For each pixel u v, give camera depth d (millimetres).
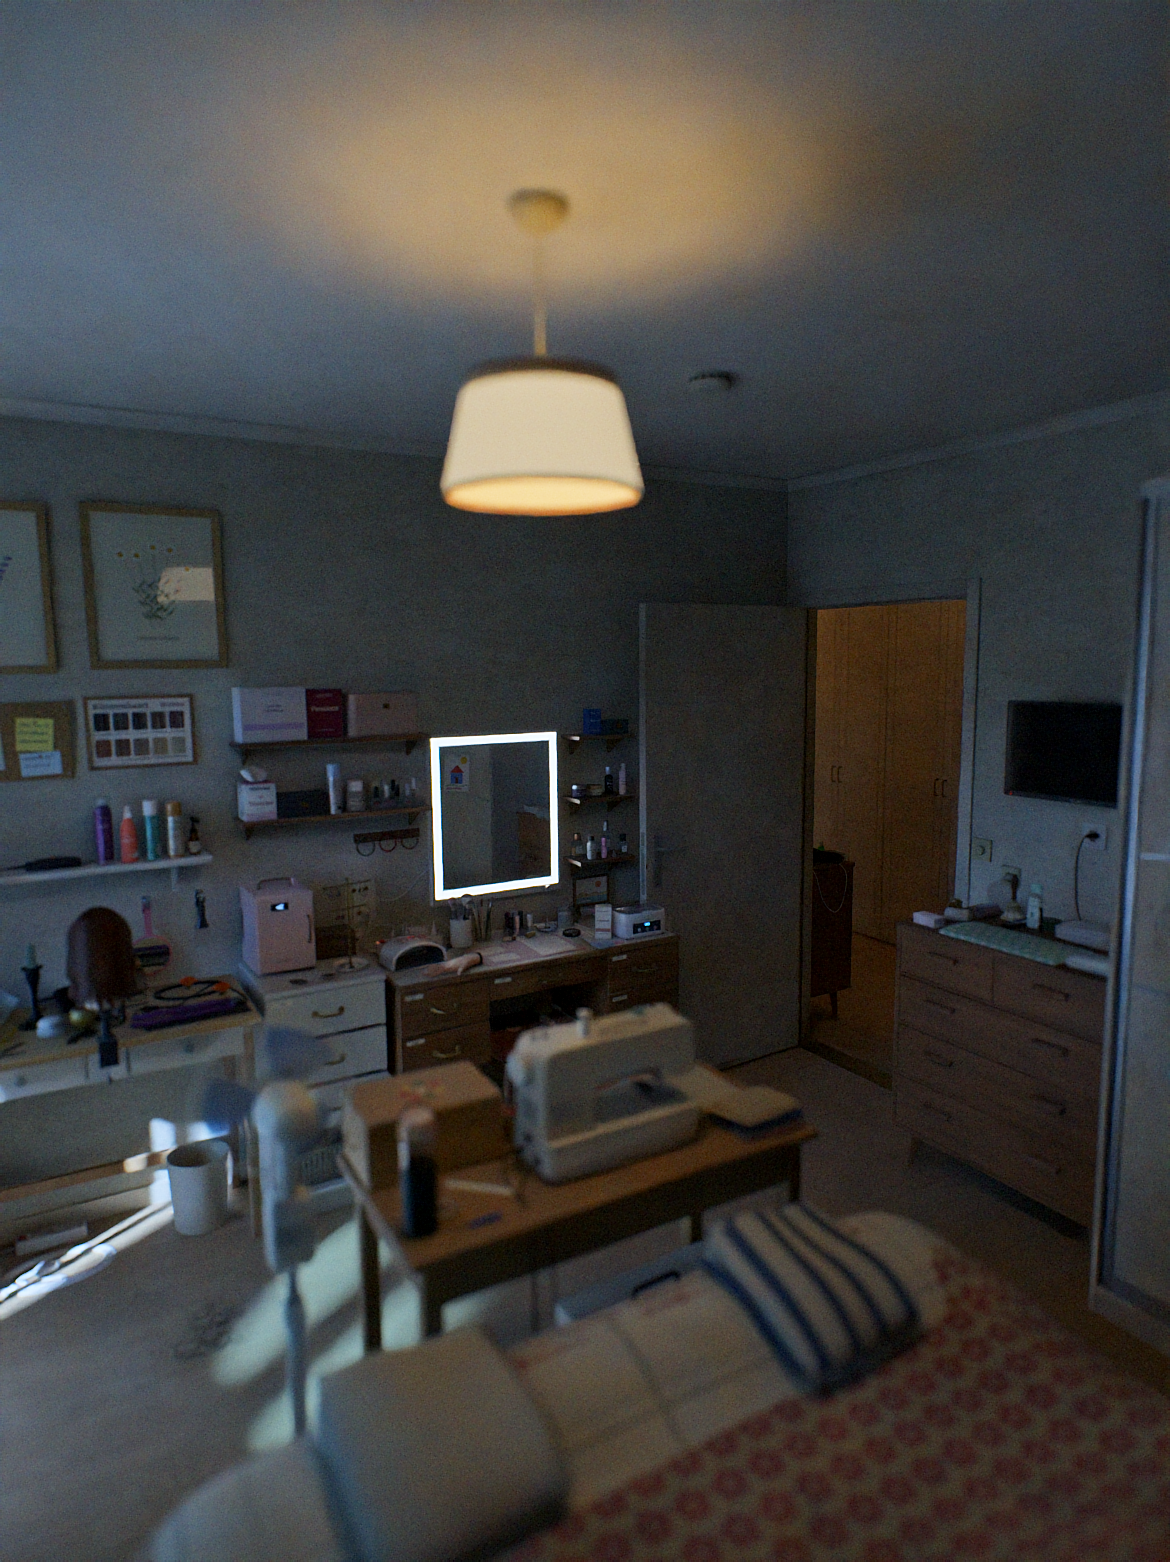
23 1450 2308
